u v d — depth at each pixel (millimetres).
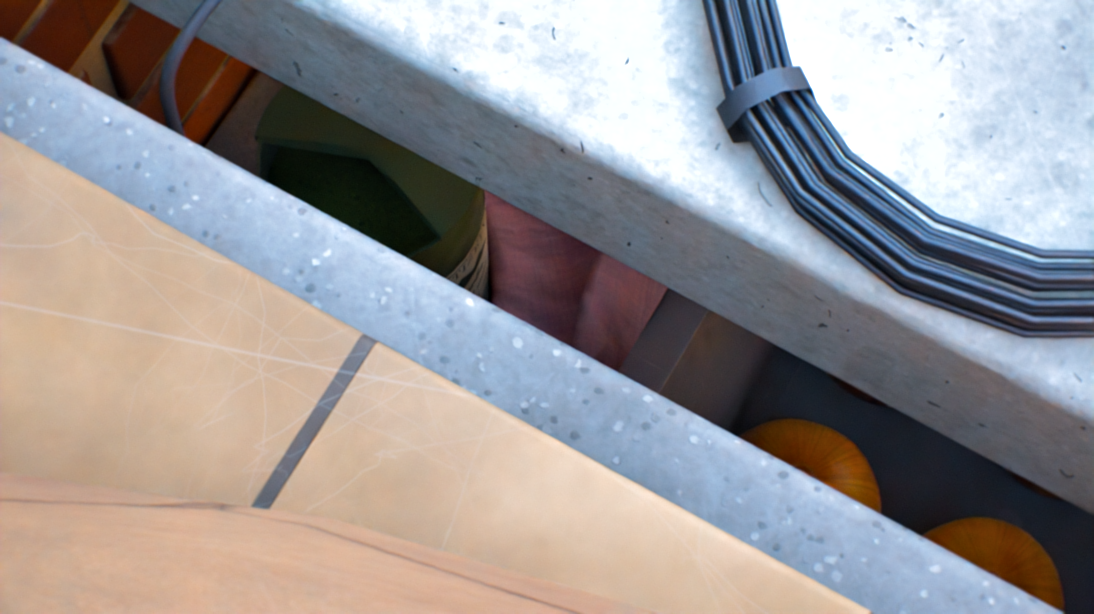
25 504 296
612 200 589
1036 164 569
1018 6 584
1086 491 584
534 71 578
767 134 563
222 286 526
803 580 502
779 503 539
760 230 564
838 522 537
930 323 556
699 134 572
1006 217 564
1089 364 550
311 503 508
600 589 501
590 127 573
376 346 521
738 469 542
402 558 317
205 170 569
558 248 1150
